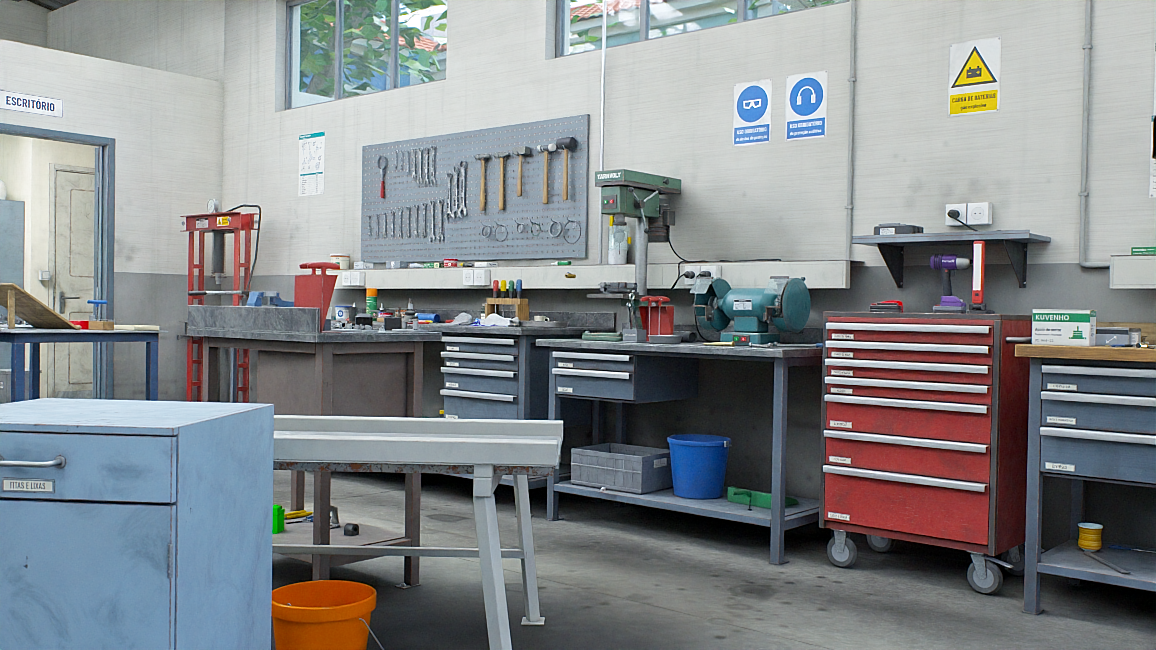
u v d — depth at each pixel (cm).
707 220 506.5
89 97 714.7
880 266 448.9
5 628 177.0
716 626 331.5
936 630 331.5
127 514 174.9
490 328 503.9
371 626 325.0
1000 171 416.0
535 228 577.8
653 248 527.6
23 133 682.9
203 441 185.5
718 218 502.4
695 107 510.9
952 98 428.3
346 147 691.7
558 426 267.7
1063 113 400.6
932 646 315.3
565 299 566.2
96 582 175.5
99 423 177.9
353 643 253.5
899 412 390.9
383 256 666.8
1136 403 328.1
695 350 432.5
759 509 437.6
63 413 192.8
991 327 368.8
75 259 881.7
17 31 972.5
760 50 487.2
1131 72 385.2
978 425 371.9
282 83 750.0
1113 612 355.5
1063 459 345.0
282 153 739.7
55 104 697.8
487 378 513.8
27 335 438.4
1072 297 398.6
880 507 395.9
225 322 370.2
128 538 174.9
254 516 209.3
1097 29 392.7
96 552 175.4
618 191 480.6
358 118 683.3
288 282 735.1
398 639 312.7
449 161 623.4
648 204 496.5
